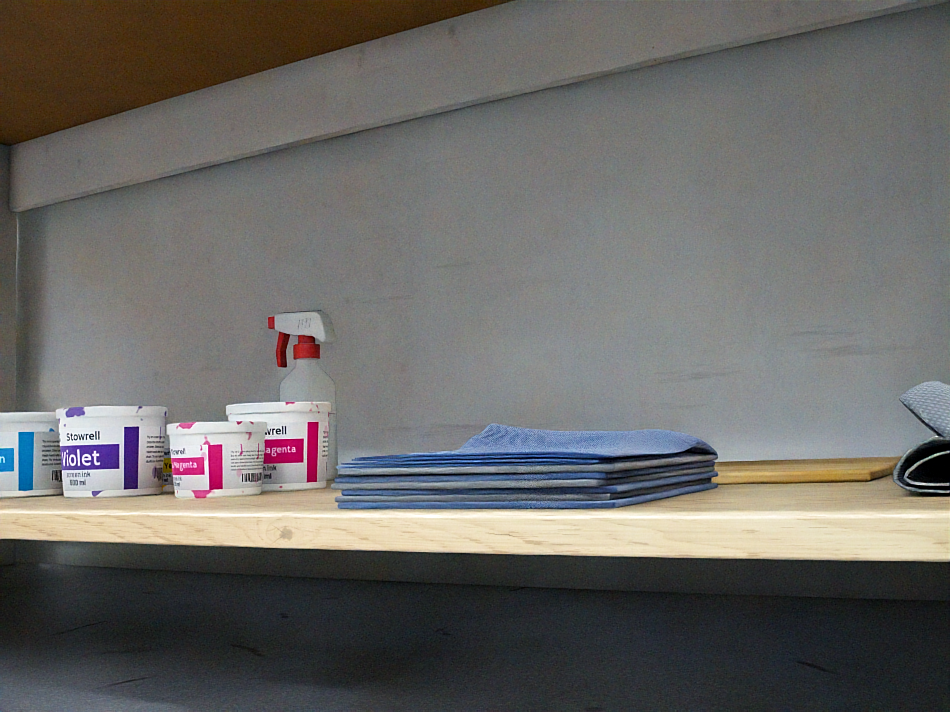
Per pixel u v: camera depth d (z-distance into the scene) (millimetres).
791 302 1243
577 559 1364
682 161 1325
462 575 1451
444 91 1451
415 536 547
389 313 1543
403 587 1436
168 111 1734
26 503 851
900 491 586
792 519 449
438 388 1491
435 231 1511
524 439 744
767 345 1255
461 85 1437
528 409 1415
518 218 1442
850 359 1204
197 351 1740
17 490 987
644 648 950
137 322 1819
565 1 1362
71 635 1117
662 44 1289
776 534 452
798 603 1166
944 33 1171
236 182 1719
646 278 1340
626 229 1358
